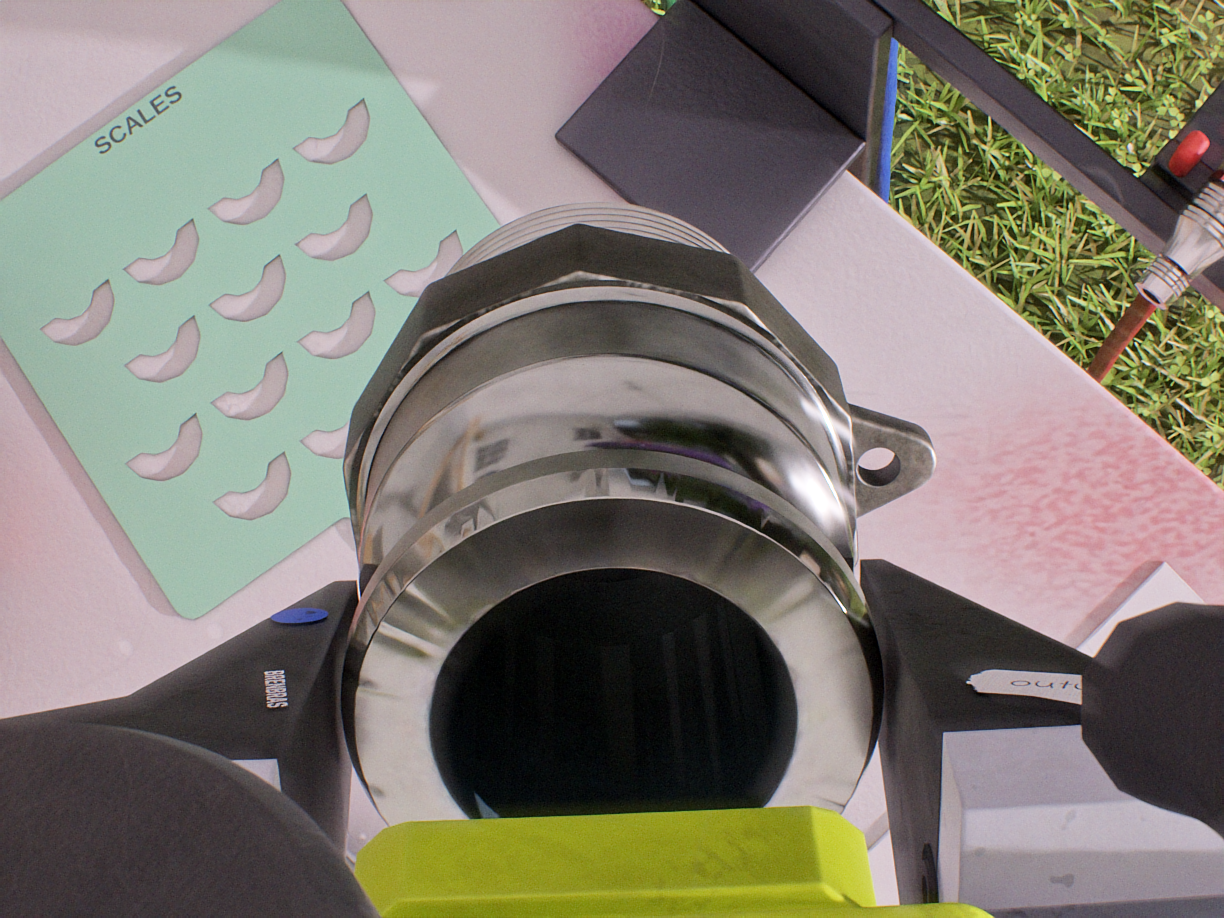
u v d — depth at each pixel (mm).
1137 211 395
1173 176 396
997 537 463
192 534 476
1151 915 181
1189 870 182
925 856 200
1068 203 1238
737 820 159
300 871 58
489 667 257
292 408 477
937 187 1245
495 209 480
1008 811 179
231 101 487
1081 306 1230
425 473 240
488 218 479
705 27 476
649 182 473
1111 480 463
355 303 480
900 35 409
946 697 199
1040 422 465
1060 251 1232
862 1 404
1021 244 1228
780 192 471
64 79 491
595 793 245
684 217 472
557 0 485
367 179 482
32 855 64
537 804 240
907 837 214
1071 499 463
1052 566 462
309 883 57
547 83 483
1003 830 180
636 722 257
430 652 220
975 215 1227
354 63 486
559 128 481
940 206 1243
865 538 465
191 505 476
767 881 152
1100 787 181
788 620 220
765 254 470
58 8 494
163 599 475
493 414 238
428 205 480
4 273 486
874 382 469
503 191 480
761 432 240
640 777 247
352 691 223
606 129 475
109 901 60
